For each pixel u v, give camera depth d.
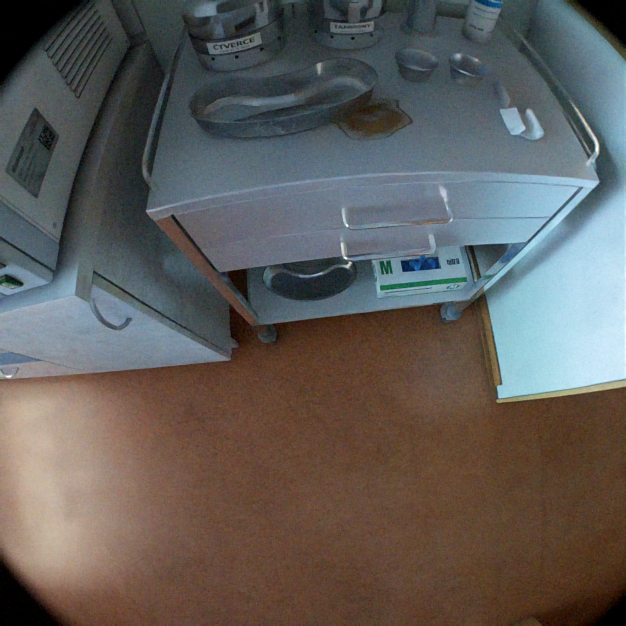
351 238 0.534
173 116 0.419
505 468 1.098
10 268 0.290
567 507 1.039
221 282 0.632
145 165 0.348
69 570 0.993
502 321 1.091
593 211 0.565
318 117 0.374
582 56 0.421
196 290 0.855
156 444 1.149
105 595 0.973
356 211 0.459
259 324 0.947
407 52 0.408
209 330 0.927
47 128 0.308
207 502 1.098
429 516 1.071
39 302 0.370
